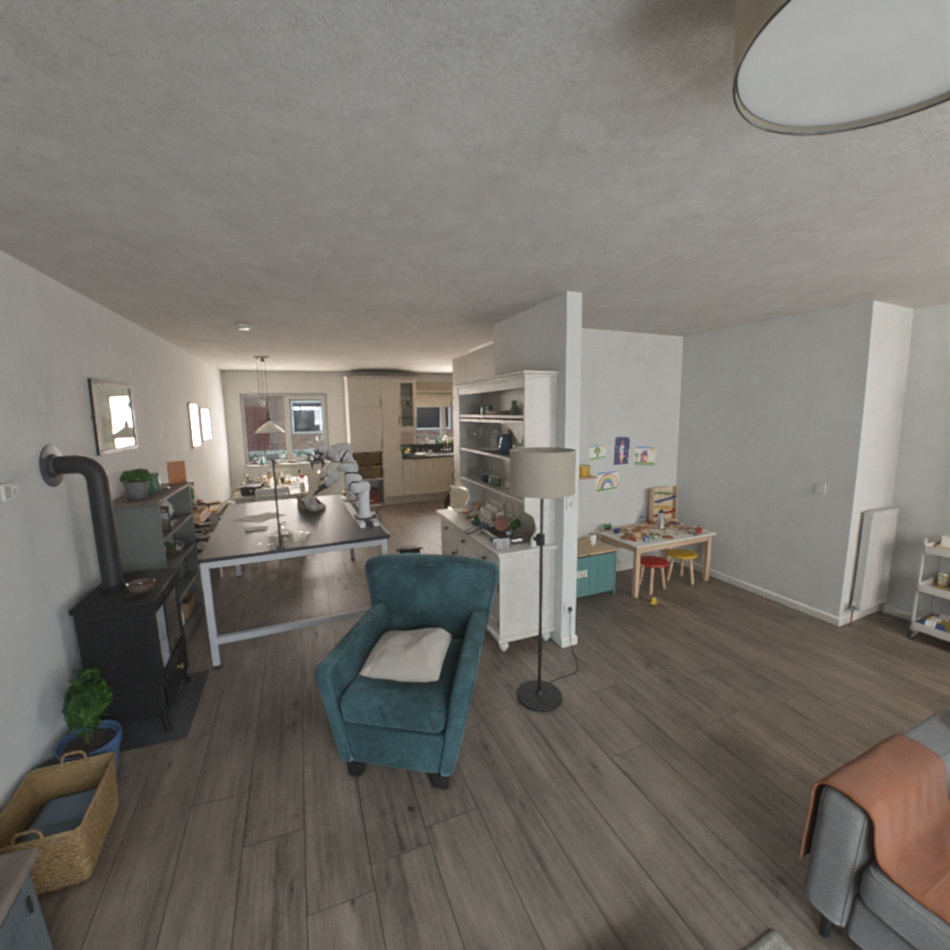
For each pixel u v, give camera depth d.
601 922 1.389
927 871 1.093
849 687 2.561
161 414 3.981
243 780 1.984
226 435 7.362
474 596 2.462
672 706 2.466
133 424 3.248
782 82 0.686
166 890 1.483
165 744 2.200
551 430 2.997
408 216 1.674
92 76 0.897
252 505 4.423
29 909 1.058
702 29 0.821
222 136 1.140
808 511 3.486
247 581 4.439
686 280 2.546
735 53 0.666
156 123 1.070
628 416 4.399
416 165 1.318
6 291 1.852
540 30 0.831
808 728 2.242
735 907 1.412
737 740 2.184
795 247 1.995
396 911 1.435
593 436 4.262
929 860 1.121
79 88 0.929
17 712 1.729
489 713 2.448
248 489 5.215
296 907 1.443
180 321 3.416
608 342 4.188
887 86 0.680
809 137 1.160
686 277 2.487
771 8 0.551
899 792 1.199
